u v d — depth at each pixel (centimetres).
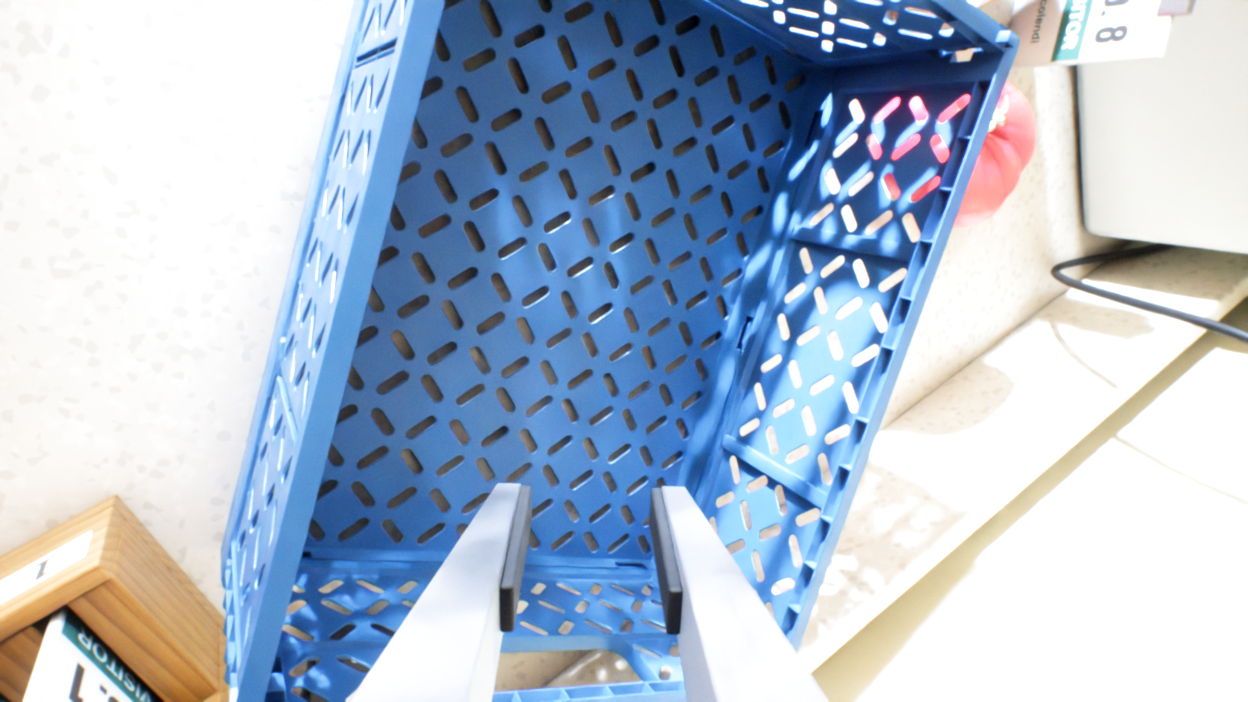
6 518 29.4
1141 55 42.2
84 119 27.2
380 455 36.2
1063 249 59.2
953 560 47.3
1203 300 53.7
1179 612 39.5
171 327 30.4
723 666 8.1
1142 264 60.0
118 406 30.2
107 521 28.8
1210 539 42.4
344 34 30.5
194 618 31.3
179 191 29.2
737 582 9.9
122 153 28.0
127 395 30.3
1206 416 50.0
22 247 27.3
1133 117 51.0
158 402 30.9
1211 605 39.3
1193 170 49.5
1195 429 49.4
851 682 42.7
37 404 28.9
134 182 28.5
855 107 44.8
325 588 36.7
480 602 9.2
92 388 29.6
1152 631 39.2
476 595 9.4
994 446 48.7
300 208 31.5
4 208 26.8
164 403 31.0
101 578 26.1
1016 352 56.1
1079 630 40.6
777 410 48.5
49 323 28.4
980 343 57.2
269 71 29.6
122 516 30.3
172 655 28.2
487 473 39.3
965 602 44.5
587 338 40.1
